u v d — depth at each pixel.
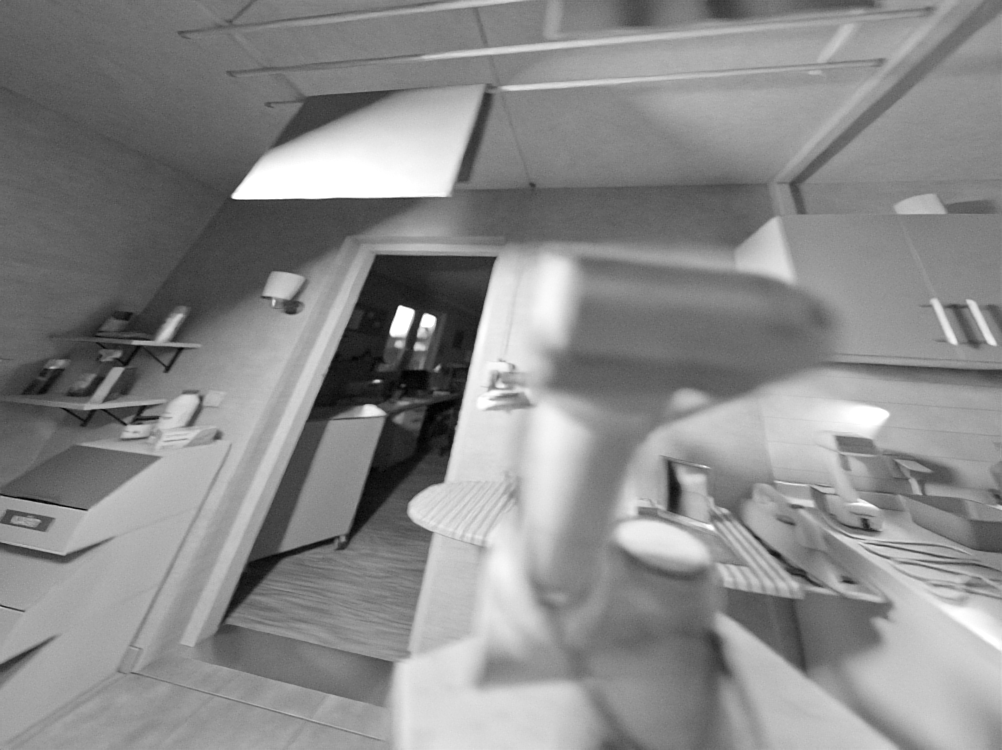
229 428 1.199
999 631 0.438
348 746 0.769
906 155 1.176
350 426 1.671
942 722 0.464
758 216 1.332
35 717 0.769
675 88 0.964
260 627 1.078
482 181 1.533
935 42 0.750
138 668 0.910
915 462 0.880
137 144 1.422
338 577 1.342
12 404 1.188
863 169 1.268
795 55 0.843
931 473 0.881
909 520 0.788
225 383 1.287
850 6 0.296
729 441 0.981
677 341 0.153
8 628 0.736
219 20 0.611
